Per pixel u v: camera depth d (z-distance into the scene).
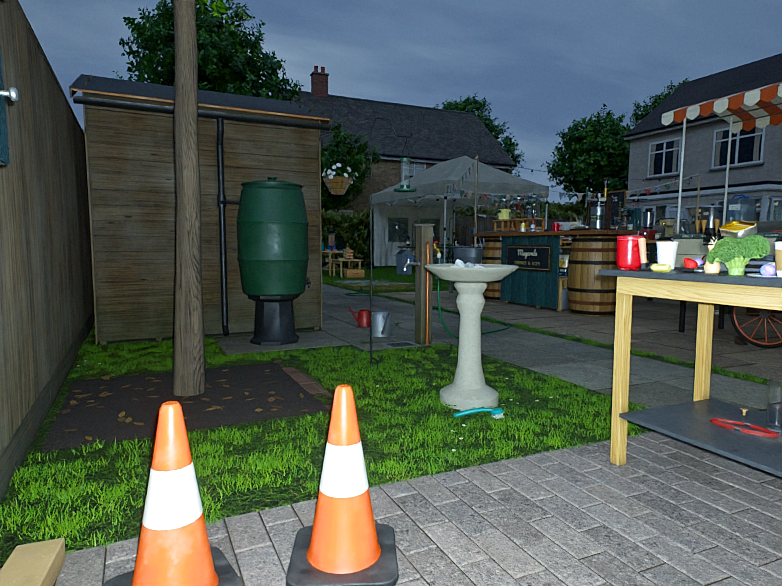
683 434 1.767
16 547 1.360
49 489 1.808
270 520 1.601
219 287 4.634
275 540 1.495
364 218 18.431
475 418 2.520
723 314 5.252
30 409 2.215
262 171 4.706
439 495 1.757
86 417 2.508
